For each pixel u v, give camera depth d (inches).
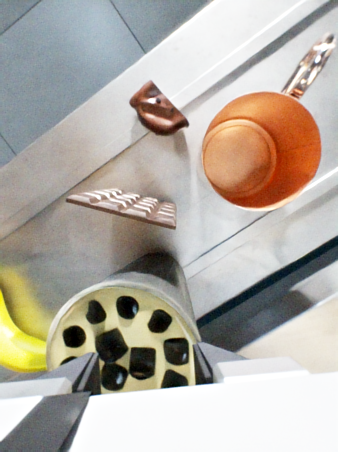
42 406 2.30
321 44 6.95
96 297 5.95
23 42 42.25
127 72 10.67
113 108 10.90
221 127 10.75
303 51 10.23
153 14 40.68
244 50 10.23
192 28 10.32
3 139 44.63
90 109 10.95
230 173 10.97
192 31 10.33
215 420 2.08
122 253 11.76
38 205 11.53
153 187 11.28
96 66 42.20
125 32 41.27
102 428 2.08
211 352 4.08
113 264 11.86
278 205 8.02
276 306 10.70
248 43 10.18
